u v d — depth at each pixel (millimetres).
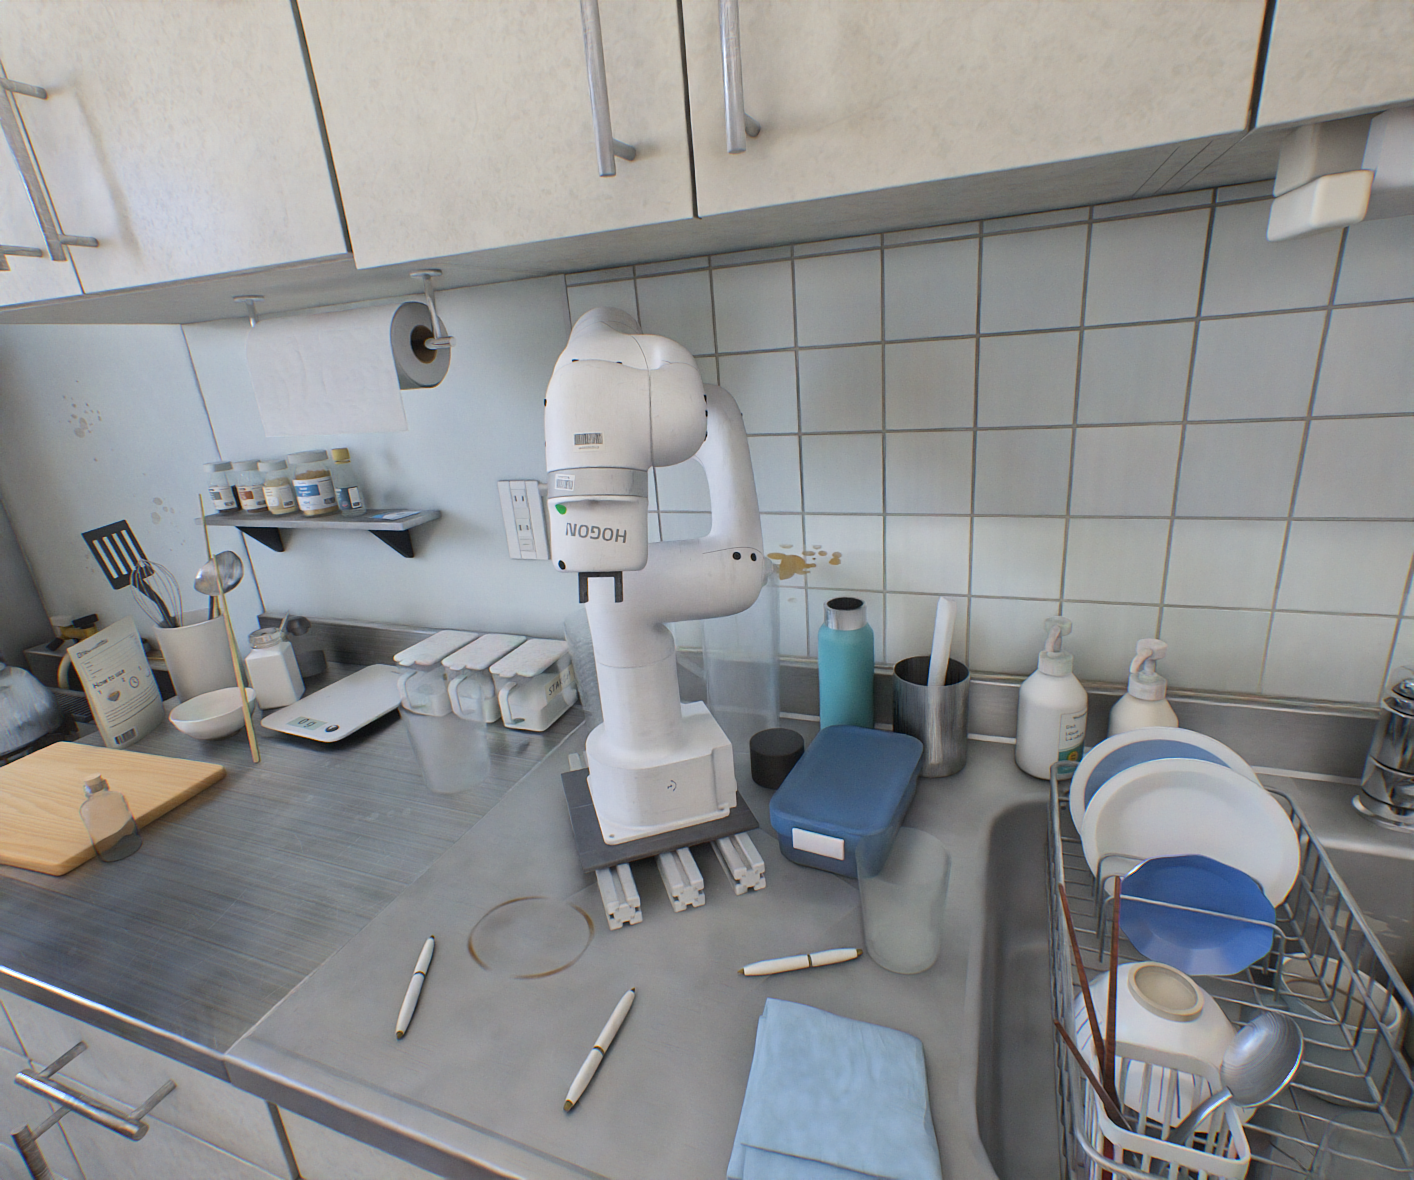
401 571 1228
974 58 436
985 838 747
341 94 600
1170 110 411
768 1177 445
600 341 628
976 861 714
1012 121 439
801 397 885
